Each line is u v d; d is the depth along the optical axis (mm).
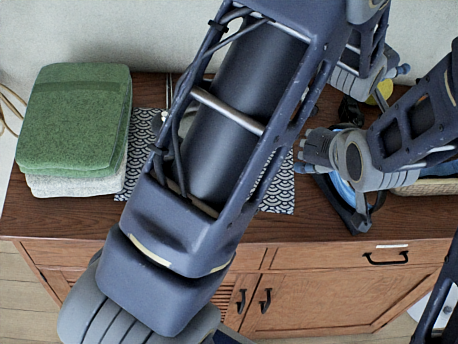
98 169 827
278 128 306
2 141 1279
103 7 930
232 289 1142
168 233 334
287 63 309
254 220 903
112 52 1037
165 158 369
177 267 333
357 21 307
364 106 1097
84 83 897
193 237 327
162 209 334
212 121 325
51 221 858
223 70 324
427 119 392
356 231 899
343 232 906
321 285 1155
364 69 526
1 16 915
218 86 325
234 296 1168
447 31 1006
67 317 378
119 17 956
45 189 848
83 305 375
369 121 1072
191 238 328
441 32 1010
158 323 352
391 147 468
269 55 306
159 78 1083
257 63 309
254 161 310
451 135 353
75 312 375
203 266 335
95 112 863
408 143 415
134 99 1041
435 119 365
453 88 330
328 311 1354
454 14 963
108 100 882
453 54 326
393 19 982
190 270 333
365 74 543
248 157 332
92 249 912
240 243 876
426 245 974
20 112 1182
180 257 330
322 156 661
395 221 930
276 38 303
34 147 811
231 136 323
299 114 351
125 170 929
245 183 315
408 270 1094
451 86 330
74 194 876
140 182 341
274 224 902
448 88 331
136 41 1016
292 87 295
